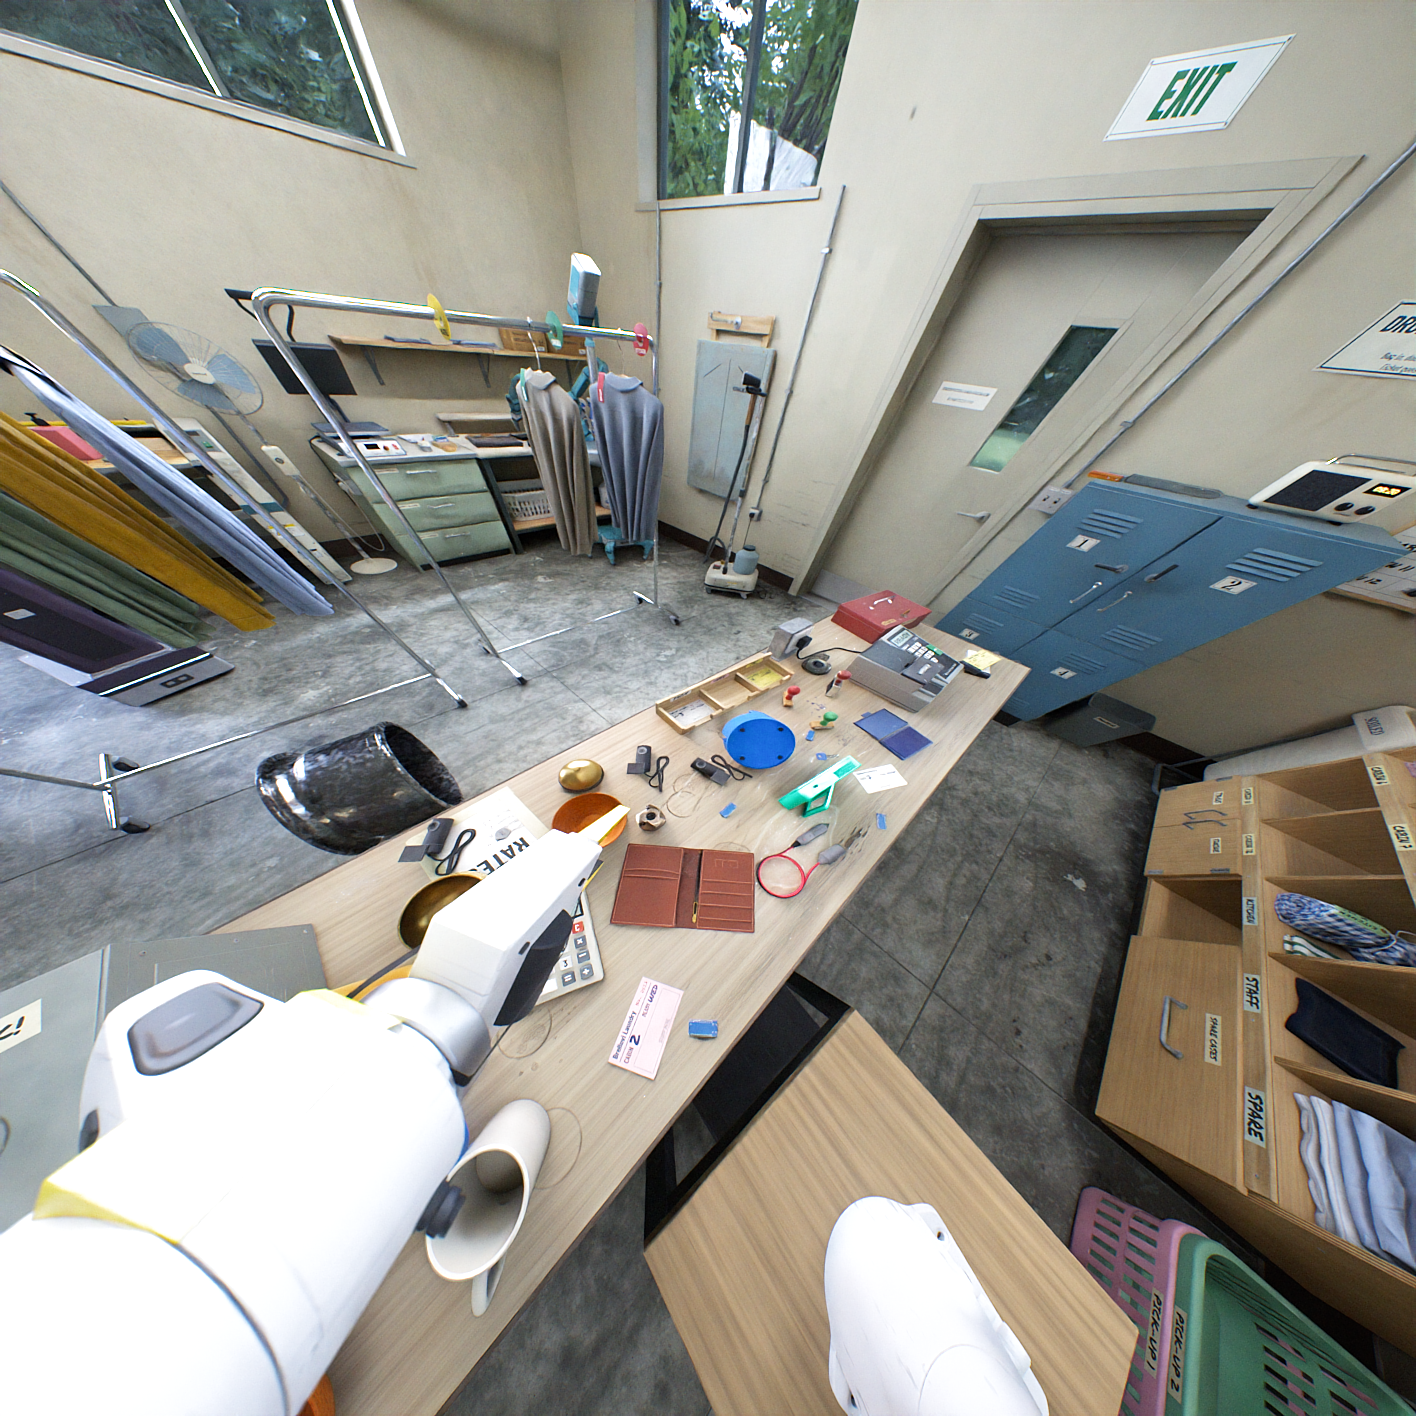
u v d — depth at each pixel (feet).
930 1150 1.458
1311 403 3.590
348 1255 0.281
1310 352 3.441
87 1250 0.237
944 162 4.074
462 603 5.149
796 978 2.407
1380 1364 2.252
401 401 7.467
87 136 4.254
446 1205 0.349
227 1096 0.313
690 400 7.995
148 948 1.058
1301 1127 2.437
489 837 1.913
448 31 5.046
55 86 4.002
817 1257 1.262
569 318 8.107
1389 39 2.593
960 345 5.162
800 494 7.707
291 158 5.039
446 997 0.467
